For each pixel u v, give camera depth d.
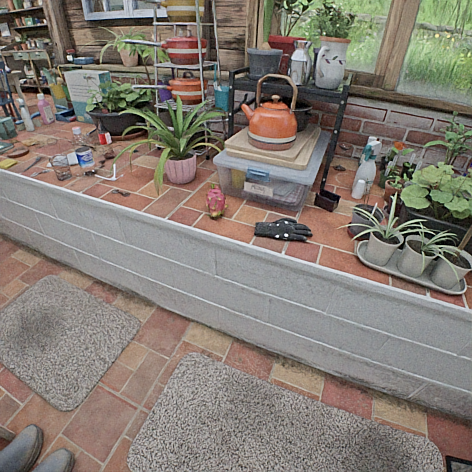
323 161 1.439
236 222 0.980
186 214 1.008
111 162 1.342
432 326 0.791
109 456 0.880
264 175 0.951
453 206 0.704
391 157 1.301
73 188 1.132
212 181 1.215
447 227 0.754
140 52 1.230
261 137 0.983
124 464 0.863
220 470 0.864
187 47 1.126
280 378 1.135
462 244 0.764
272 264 0.906
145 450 0.898
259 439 0.945
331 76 0.943
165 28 1.548
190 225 0.956
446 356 0.840
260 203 1.085
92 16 1.618
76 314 1.328
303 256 0.852
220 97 1.293
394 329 0.861
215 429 0.967
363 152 1.361
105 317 1.325
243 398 1.060
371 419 1.006
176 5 1.038
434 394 0.980
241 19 1.374
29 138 1.534
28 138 1.615
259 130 0.975
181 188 1.158
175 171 1.136
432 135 1.253
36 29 5.078
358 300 0.849
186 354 1.198
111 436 0.930
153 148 1.499
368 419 1.000
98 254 1.349
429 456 0.885
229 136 1.198
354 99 1.306
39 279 1.499
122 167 1.305
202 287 1.153
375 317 0.863
